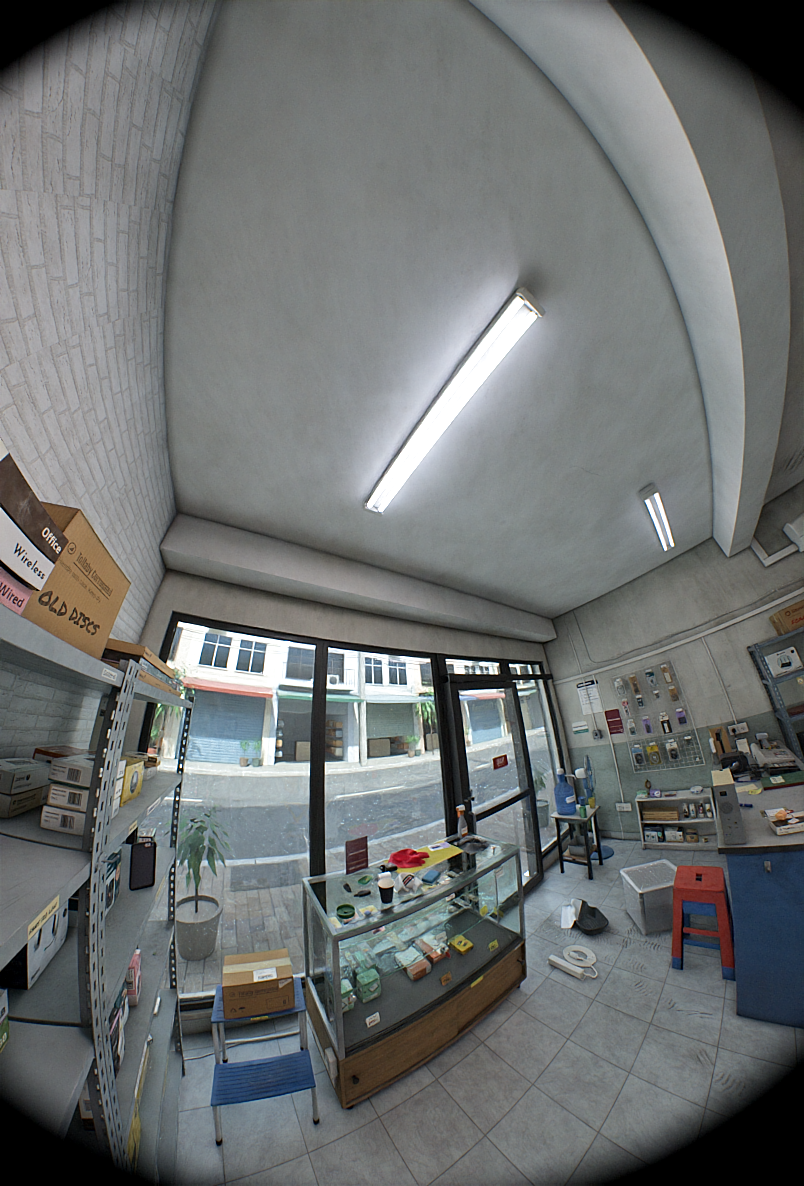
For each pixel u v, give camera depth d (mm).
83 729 662
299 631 1760
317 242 466
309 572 1725
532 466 1245
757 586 1254
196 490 1283
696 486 1203
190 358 710
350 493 1415
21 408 255
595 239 373
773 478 958
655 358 646
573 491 1379
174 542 1316
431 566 2096
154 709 1105
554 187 281
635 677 2159
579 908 1009
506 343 697
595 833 1726
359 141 235
